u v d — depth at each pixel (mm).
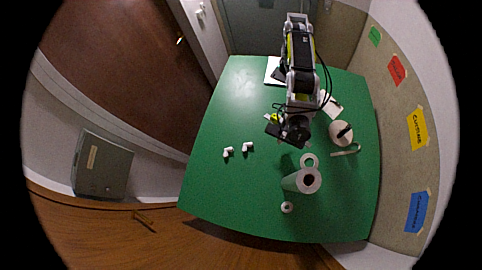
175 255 289
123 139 576
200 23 965
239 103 716
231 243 507
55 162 159
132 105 690
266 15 1013
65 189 179
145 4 473
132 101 683
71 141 262
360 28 711
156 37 702
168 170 990
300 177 258
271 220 481
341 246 466
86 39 239
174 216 630
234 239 560
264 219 488
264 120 654
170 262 241
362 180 448
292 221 462
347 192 450
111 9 278
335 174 496
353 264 238
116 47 450
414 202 180
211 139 667
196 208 550
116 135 519
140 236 299
